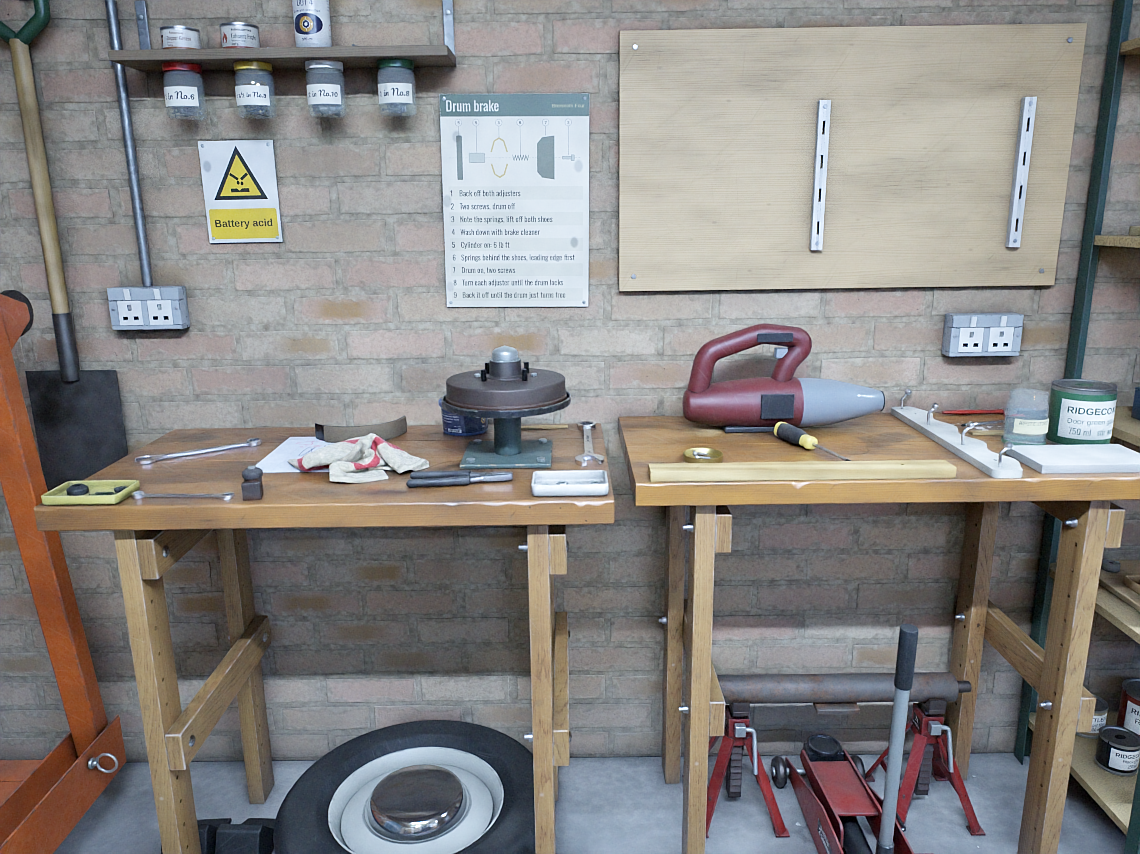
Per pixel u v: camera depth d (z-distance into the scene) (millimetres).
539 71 1671
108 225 1745
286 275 1769
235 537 1757
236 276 1770
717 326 1792
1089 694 1517
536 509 1311
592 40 1656
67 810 1678
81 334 1801
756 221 1721
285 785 1964
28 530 1626
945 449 1551
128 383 1827
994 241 1729
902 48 1641
